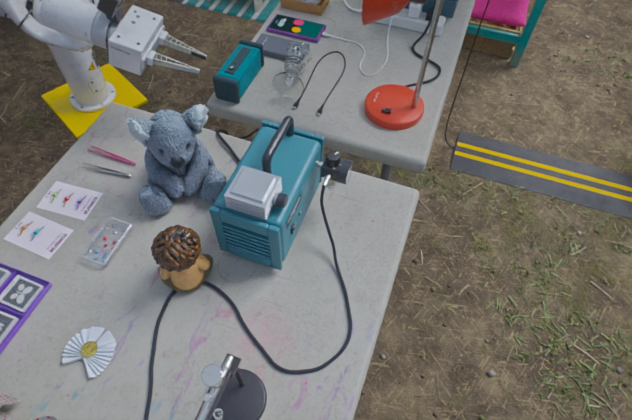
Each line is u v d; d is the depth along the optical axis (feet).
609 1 8.962
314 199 3.243
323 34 4.277
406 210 3.195
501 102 7.333
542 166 6.540
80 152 3.477
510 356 5.042
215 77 3.639
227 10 8.694
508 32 7.508
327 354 2.628
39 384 2.525
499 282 5.555
